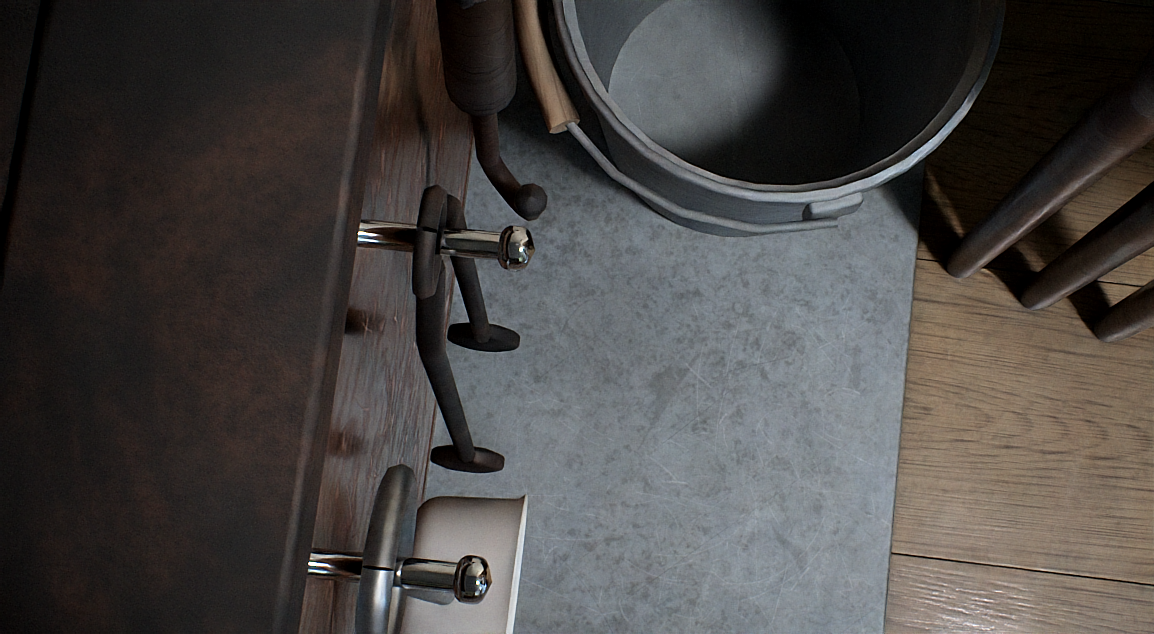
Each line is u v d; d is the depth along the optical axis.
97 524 0.372
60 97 0.387
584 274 1.167
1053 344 1.186
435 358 0.517
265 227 0.385
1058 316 1.189
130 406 0.376
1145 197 0.926
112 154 0.385
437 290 0.488
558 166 1.178
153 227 0.383
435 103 0.768
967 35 0.990
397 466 0.465
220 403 0.378
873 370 1.169
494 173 0.709
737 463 1.152
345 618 0.667
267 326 0.381
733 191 0.936
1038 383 1.180
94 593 0.369
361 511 0.675
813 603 1.139
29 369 0.376
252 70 0.391
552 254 1.168
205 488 0.374
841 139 1.190
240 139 0.388
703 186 0.937
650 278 1.169
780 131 1.188
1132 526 1.168
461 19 0.512
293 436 0.377
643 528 1.140
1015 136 1.209
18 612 0.367
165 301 0.381
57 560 0.370
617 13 1.137
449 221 0.493
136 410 0.376
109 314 0.379
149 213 0.384
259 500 0.375
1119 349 1.188
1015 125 1.210
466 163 0.990
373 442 0.687
